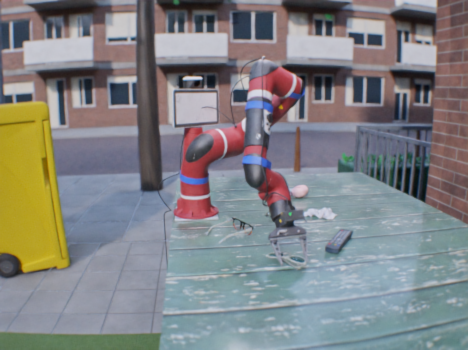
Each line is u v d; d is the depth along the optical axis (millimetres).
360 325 850
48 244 2706
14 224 2548
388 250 1278
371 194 2021
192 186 1614
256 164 1204
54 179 2618
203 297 1000
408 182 3669
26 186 2533
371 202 1869
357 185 2227
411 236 1397
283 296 1001
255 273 1139
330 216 1660
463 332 777
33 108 2446
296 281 1083
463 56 1633
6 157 2424
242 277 1115
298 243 1368
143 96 4833
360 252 1272
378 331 820
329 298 982
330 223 1574
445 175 1848
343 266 1170
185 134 1612
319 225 1553
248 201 1917
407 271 1111
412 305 918
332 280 1081
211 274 1135
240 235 1455
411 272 1103
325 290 1025
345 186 2206
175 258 1248
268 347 785
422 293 973
